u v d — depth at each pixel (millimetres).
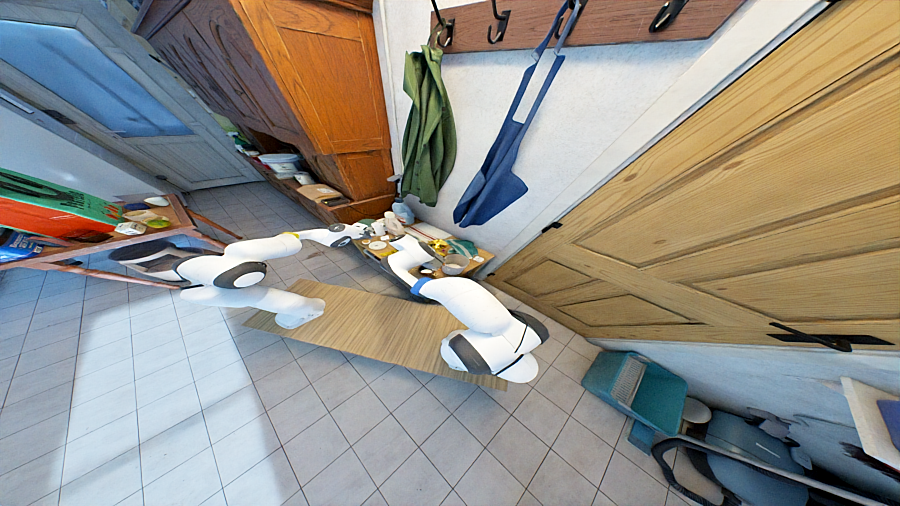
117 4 1198
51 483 729
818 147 324
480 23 453
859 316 444
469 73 558
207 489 735
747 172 387
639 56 364
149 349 1101
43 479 736
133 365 1037
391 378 1046
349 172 1031
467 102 621
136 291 1392
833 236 378
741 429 824
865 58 258
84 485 729
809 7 251
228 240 1882
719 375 809
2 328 1152
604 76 407
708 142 387
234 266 494
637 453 866
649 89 384
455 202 1054
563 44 399
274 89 649
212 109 1632
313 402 952
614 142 464
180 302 1340
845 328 465
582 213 658
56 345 1095
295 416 909
